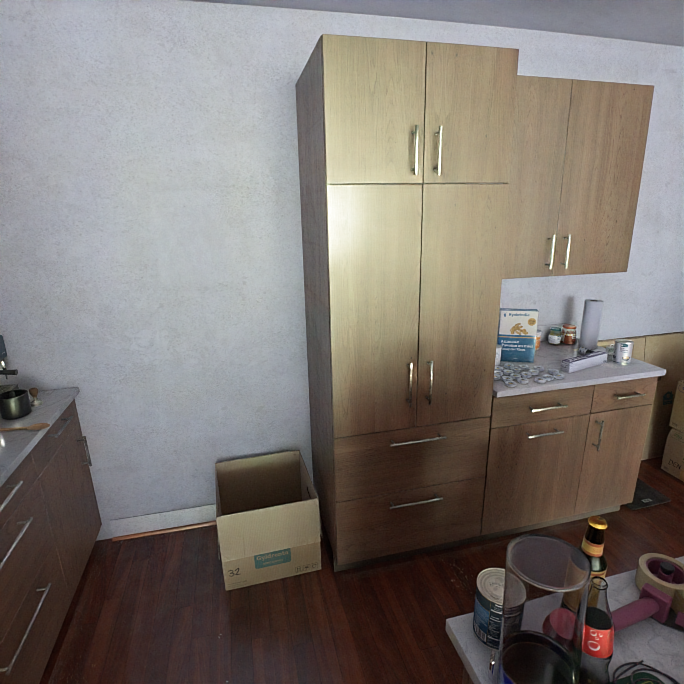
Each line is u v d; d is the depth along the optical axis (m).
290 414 2.470
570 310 2.733
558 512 2.322
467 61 1.578
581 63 2.316
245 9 1.891
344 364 1.789
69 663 1.718
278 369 2.380
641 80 2.426
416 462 2.009
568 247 2.174
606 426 2.235
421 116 1.593
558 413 2.133
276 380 2.395
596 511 2.495
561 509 2.321
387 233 1.683
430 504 2.096
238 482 2.438
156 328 2.170
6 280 1.955
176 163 1.992
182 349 2.228
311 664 1.706
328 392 1.891
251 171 2.078
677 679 0.738
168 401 2.284
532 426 2.115
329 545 2.336
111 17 1.785
